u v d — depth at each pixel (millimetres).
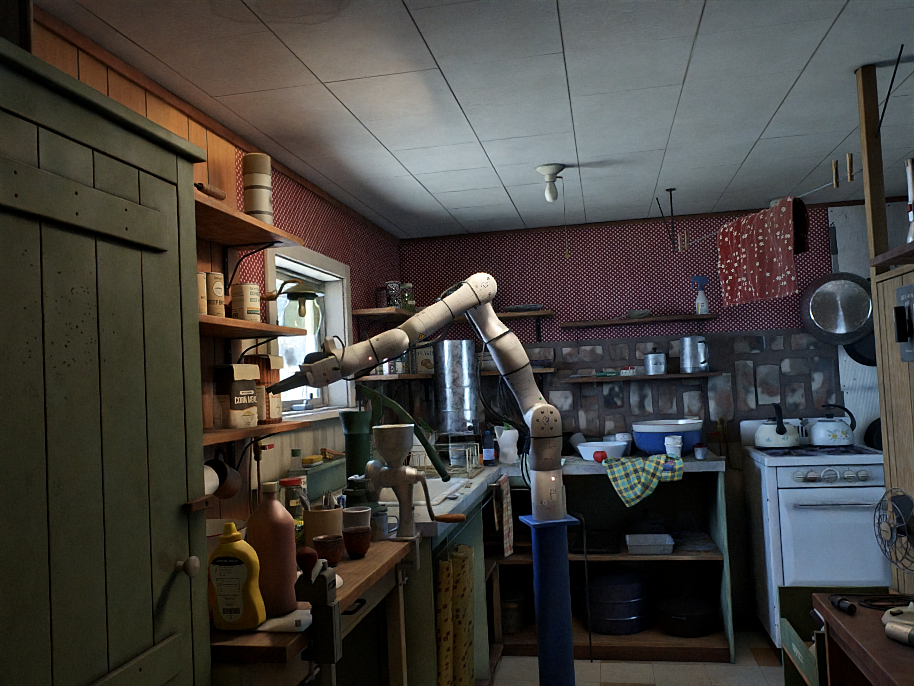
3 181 894
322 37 1789
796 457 3316
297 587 1414
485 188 3281
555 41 1871
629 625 3586
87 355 1040
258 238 2219
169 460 1219
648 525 3824
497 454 3976
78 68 1709
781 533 3327
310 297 2449
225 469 1993
